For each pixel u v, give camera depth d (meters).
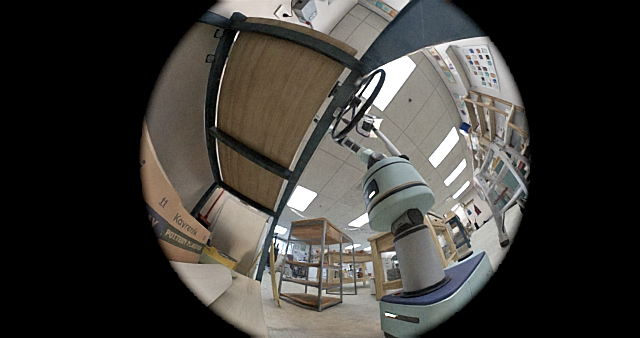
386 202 0.379
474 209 2.733
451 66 0.709
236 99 0.347
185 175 0.277
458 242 1.004
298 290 0.932
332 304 0.458
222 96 0.323
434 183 2.819
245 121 0.410
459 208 4.306
